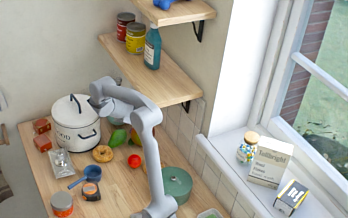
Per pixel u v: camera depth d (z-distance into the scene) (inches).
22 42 58.02
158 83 54.76
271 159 47.24
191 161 62.40
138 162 60.45
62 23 59.77
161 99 51.91
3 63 58.32
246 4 44.68
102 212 53.88
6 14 53.90
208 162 57.43
